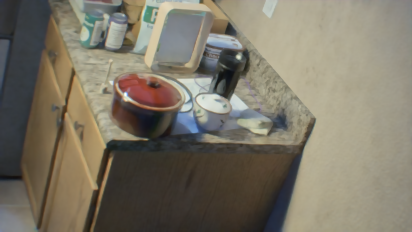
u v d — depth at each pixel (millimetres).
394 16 1861
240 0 2599
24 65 2669
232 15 2643
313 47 2174
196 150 1987
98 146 1936
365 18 1966
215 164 2069
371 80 1922
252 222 2278
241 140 2062
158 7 2283
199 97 2034
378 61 1903
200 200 2122
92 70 2139
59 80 2351
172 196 2063
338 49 2063
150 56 2245
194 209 2131
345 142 1998
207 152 2009
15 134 2810
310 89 2169
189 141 1960
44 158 2496
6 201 2790
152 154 1946
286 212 2224
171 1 2295
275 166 2184
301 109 2164
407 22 1815
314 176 2112
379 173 1860
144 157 1939
